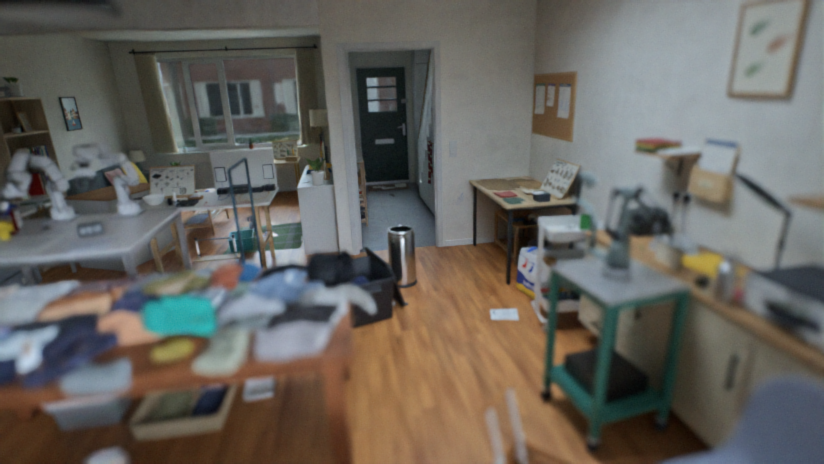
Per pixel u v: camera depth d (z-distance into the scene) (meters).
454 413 2.452
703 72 2.449
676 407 2.172
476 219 4.898
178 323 1.804
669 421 2.329
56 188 3.087
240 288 2.269
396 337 3.223
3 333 1.921
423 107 6.485
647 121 2.940
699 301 1.964
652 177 2.939
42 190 4.836
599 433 2.109
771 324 1.722
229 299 2.114
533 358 2.916
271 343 1.734
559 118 4.112
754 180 2.195
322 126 7.864
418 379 2.750
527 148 4.830
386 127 8.050
